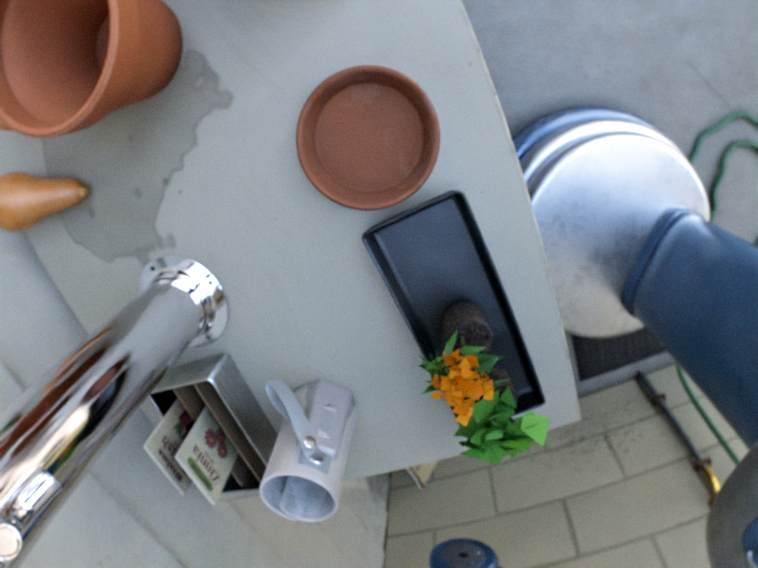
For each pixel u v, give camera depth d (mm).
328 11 323
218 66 349
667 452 1062
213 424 480
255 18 329
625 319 978
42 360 440
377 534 1201
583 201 868
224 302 448
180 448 416
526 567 969
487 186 377
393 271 415
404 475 1455
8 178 360
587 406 1372
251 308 453
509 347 442
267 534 736
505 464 1314
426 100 327
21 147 391
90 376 276
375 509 1249
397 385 480
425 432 508
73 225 428
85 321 485
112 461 489
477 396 337
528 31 963
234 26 332
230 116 368
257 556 677
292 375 487
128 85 276
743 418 516
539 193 872
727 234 669
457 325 380
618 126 851
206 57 345
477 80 339
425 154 357
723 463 935
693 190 826
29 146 391
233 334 470
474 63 333
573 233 901
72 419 245
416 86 323
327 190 368
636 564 836
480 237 368
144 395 328
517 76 1016
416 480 1214
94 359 289
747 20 851
